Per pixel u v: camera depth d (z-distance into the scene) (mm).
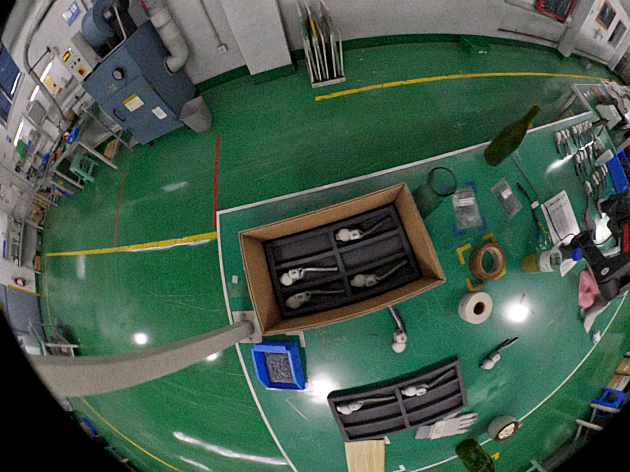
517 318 386
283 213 596
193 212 1437
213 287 1171
